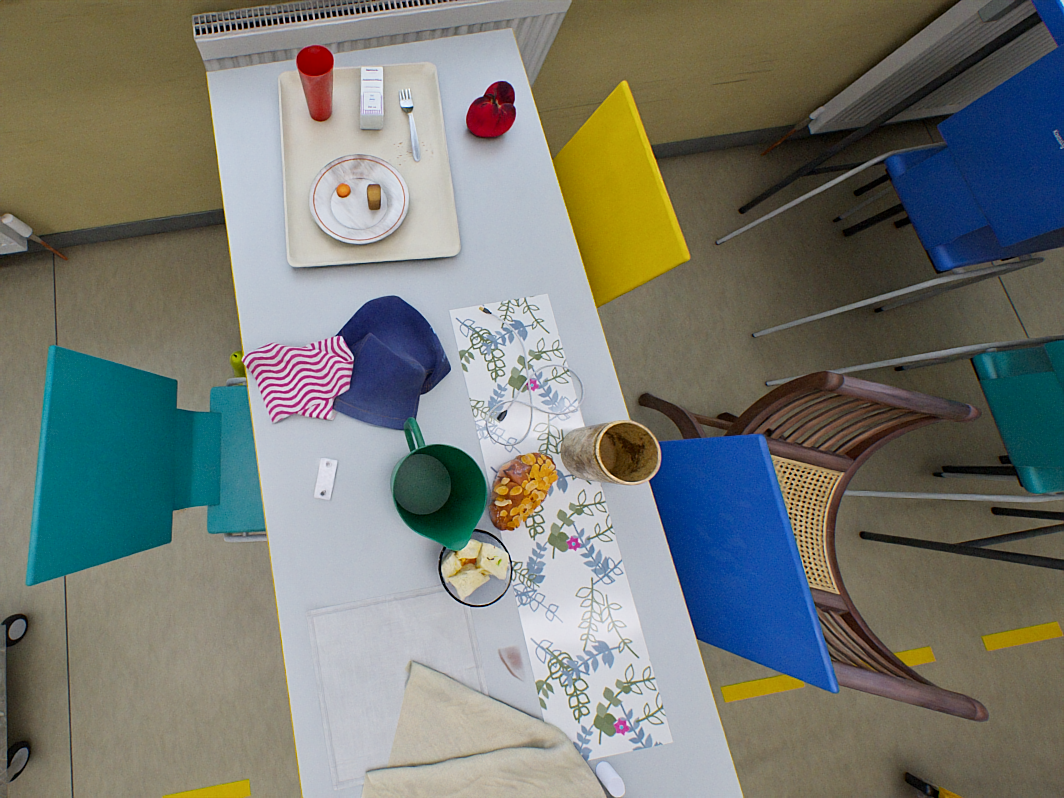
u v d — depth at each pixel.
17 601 1.286
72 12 0.803
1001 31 1.138
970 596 1.299
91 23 0.827
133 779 1.199
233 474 0.909
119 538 0.663
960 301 1.481
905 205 1.057
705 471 0.631
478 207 0.719
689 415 1.174
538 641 0.591
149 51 0.897
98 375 0.648
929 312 1.473
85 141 1.091
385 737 0.568
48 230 1.410
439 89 0.763
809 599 0.520
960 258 1.011
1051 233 1.024
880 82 1.259
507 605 0.600
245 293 0.688
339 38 0.853
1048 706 1.243
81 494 0.601
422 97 0.758
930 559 1.319
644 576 0.609
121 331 1.449
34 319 1.456
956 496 1.042
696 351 1.443
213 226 1.525
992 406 0.959
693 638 0.593
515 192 0.725
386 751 0.565
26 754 1.187
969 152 0.919
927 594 1.300
